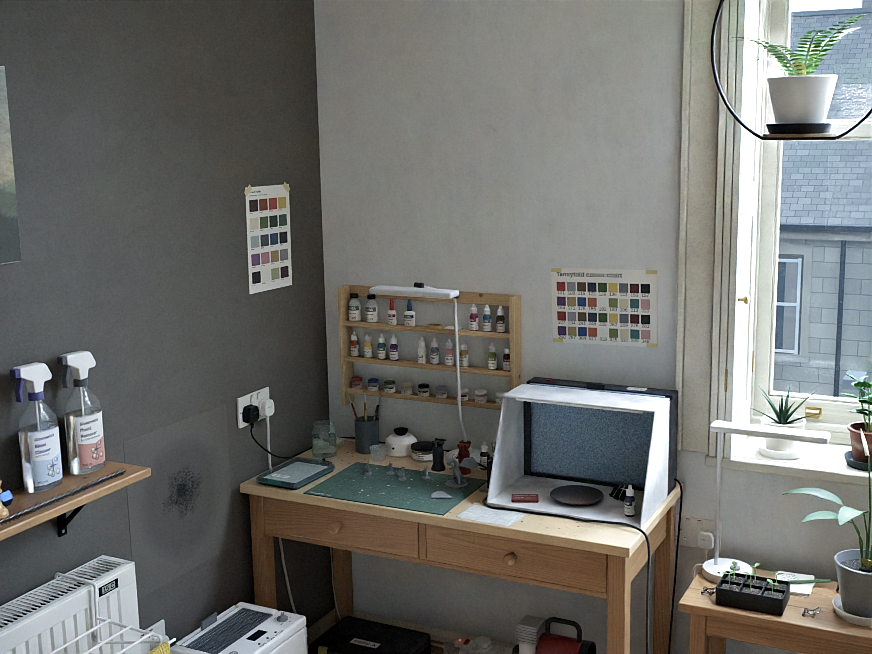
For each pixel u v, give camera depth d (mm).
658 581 2988
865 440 2546
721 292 2805
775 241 3001
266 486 3009
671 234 2882
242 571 3117
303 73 3224
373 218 3283
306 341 3334
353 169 3285
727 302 2801
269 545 3080
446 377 3264
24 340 2350
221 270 2940
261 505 3038
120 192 2579
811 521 2846
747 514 2920
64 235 2432
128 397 2650
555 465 3004
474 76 3057
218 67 2872
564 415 2967
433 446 3088
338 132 3287
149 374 2712
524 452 3032
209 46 2833
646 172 2884
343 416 3457
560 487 2888
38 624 2260
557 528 2664
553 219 3024
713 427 2735
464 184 3128
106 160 2532
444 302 3212
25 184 2324
